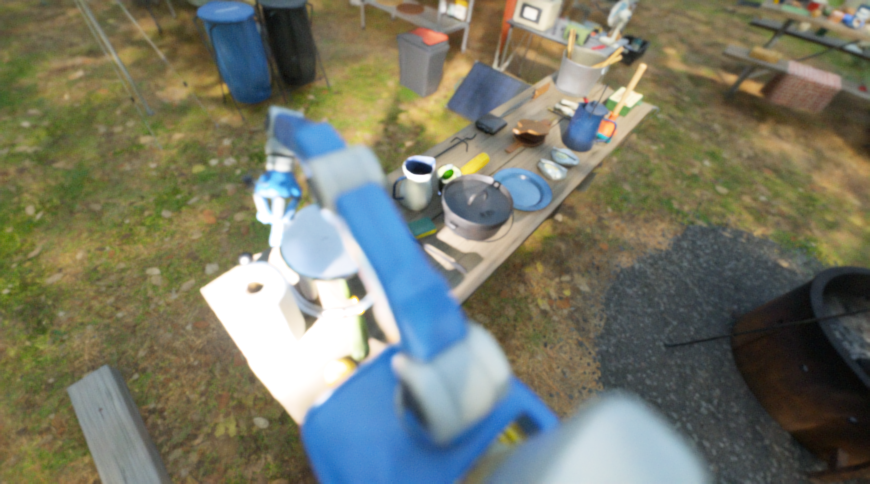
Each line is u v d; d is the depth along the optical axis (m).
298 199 0.791
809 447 1.484
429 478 0.454
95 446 1.267
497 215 1.045
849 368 1.291
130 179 2.259
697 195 2.537
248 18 2.350
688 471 0.260
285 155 0.749
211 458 1.335
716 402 1.594
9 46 3.242
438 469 0.461
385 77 3.365
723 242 2.252
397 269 0.430
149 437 1.354
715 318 1.882
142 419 1.402
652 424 0.281
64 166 2.291
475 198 1.080
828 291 1.724
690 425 1.523
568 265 2.044
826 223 2.432
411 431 0.454
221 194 2.227
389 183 1.274
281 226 0.738
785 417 1.523
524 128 1.414
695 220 2.365
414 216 1.178
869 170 2.887
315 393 0.801
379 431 0.485
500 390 0.401
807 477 1.428
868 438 1.289
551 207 1.251
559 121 1.640
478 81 2.972
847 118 3.439
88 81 2.965
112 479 1.211
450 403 0.372
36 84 2.879
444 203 1.040
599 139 1.454
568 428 0.279
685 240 2.238
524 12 2.772
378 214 0.459
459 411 0.382
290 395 0.794
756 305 1.954
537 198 1.272
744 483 1.400
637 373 1.654
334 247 0.857
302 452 1.365
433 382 0.378
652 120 3.182
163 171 2.324
